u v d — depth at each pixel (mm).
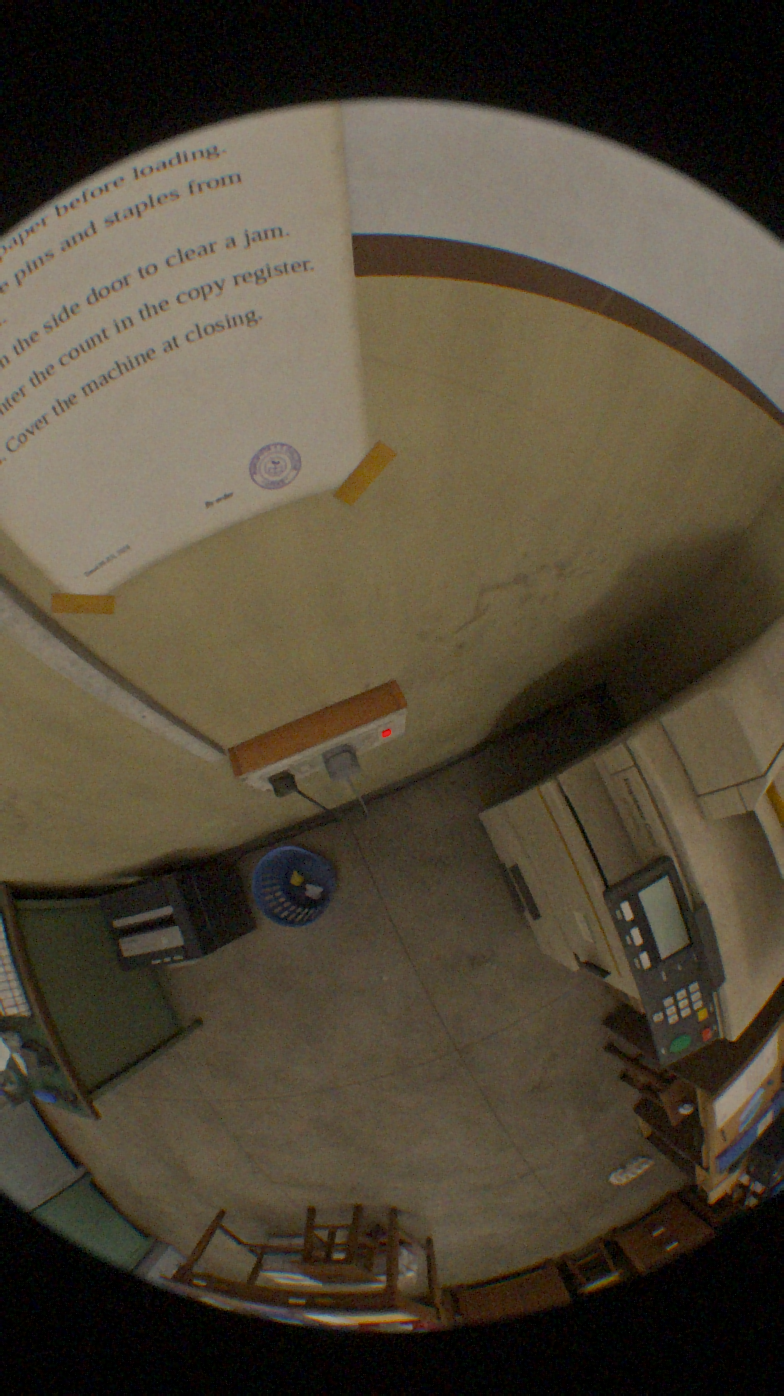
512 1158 618
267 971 1053
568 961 781
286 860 1153
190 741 352
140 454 110
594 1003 948
